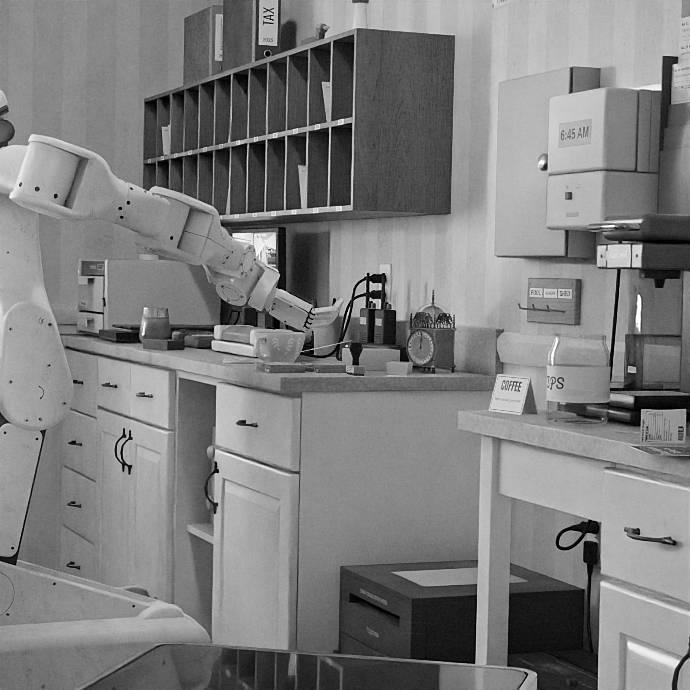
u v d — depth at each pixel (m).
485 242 3.726
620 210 3.023
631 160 3.026
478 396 3.640
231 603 3.852
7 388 3.484
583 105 3.072
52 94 5.462
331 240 4.584
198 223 3.533
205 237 3.523
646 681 2.230
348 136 3.950
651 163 3.041
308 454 3.504
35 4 5.429
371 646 3.326
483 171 3.737
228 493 3.876
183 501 4.351
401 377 3.559
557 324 3.425
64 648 3.407
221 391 3.926
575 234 3.270
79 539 5.250
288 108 4.208
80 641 3.424
